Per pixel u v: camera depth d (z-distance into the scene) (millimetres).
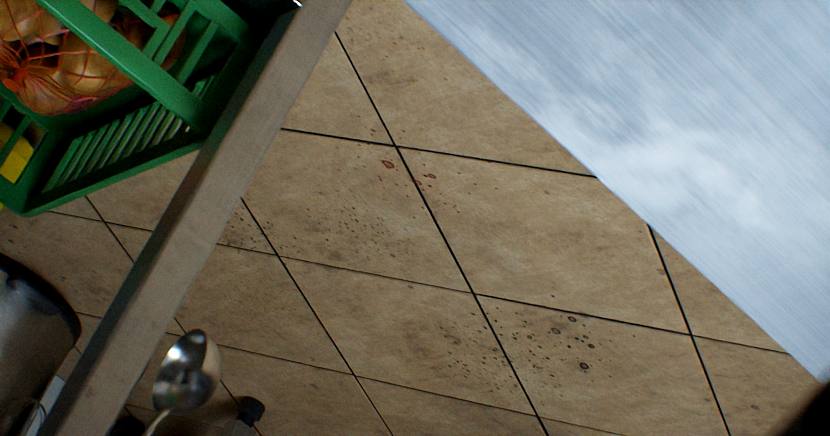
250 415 3150
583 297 2431
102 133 2000
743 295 499
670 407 2576
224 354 3063
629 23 426
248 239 2692
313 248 2631
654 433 2658
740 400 2479
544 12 436
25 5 1702
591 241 2312
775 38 409
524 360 2642
